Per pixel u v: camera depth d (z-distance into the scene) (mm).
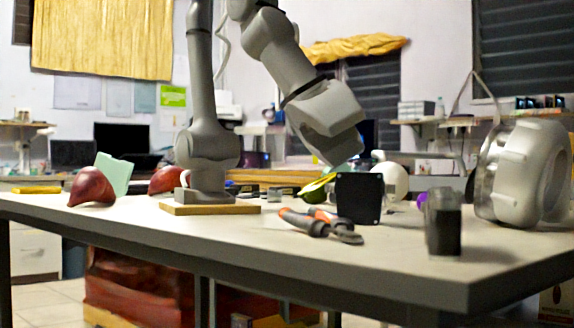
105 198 1206
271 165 4851
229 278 737
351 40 4216
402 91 4010
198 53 1069
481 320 1301
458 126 3510
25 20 4262
